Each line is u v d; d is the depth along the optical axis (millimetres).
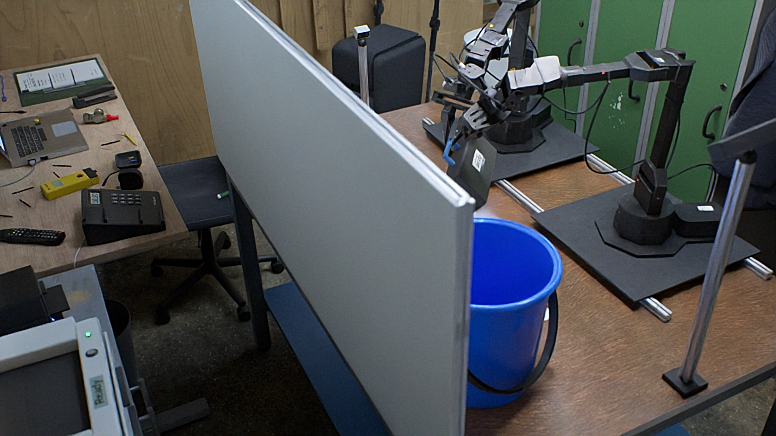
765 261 2490
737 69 1952
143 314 2808
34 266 1844
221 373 2540
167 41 3237
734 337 1503
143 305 2852
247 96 1638
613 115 2437
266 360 2588
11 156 2292
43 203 2092
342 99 1095
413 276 1023
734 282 1650
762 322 1538
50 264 1849
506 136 2124
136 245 1915
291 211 1558
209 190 2660
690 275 1632
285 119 1404
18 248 1910
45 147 2337
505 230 1399
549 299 1431
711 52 2012
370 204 1103
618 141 2450
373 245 1141
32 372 1277
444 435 1084
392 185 1002
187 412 2345
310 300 1621
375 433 2013
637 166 2401
